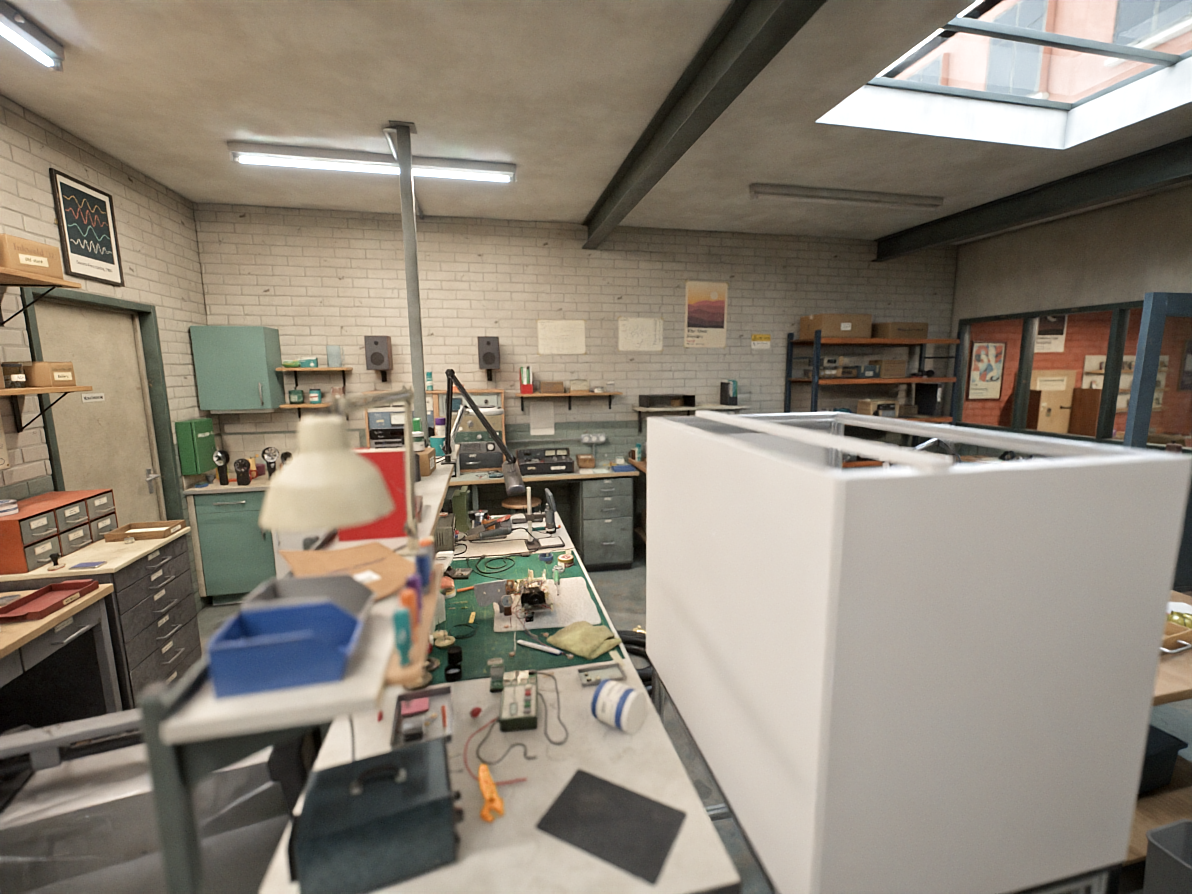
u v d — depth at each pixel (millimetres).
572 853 910
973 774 824
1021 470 755
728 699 1054
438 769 924
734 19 1821
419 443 2075
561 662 1494
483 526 2566
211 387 3751
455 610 1819
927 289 5325
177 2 1735
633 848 914
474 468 4256
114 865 1103
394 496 1290
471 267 4310
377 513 749
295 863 789
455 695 1352
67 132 2670
